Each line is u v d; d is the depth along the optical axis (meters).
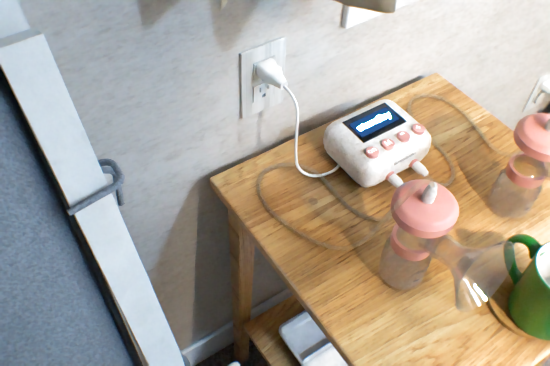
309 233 0.752
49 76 0.438
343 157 0.788
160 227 0.867
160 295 1.000
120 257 0.541
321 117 0.919
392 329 0.667
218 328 1.227
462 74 1.096
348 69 0.874
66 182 0.481
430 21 0.914
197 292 1.070
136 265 0.555
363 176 0.770
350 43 0.834
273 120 0.851
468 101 0.932
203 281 1.055
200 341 1.206
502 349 0.654
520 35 1.126
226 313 1.203
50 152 0.463
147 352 0.610
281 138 0.894
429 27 0.924
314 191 0.799
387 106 0.826
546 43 1.220
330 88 0.880
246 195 0.792
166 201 0.833
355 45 0.844
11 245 0.478
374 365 0.638
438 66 1.024
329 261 0.725
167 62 0.662
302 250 0.735
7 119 0.447
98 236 0.519
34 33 0.426
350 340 0.656
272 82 0.733
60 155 0.468
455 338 0.661
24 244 0.486
